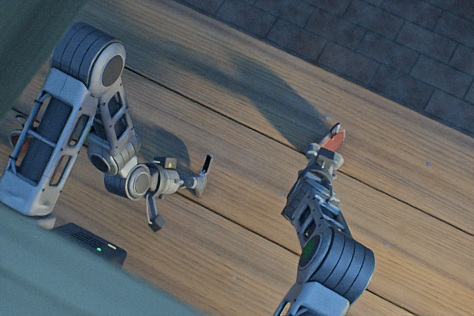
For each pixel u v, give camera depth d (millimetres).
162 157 1871
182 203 2000
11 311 192
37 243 198
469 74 3238
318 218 1510
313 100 2093
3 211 202
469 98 3200
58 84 1502
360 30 3327
